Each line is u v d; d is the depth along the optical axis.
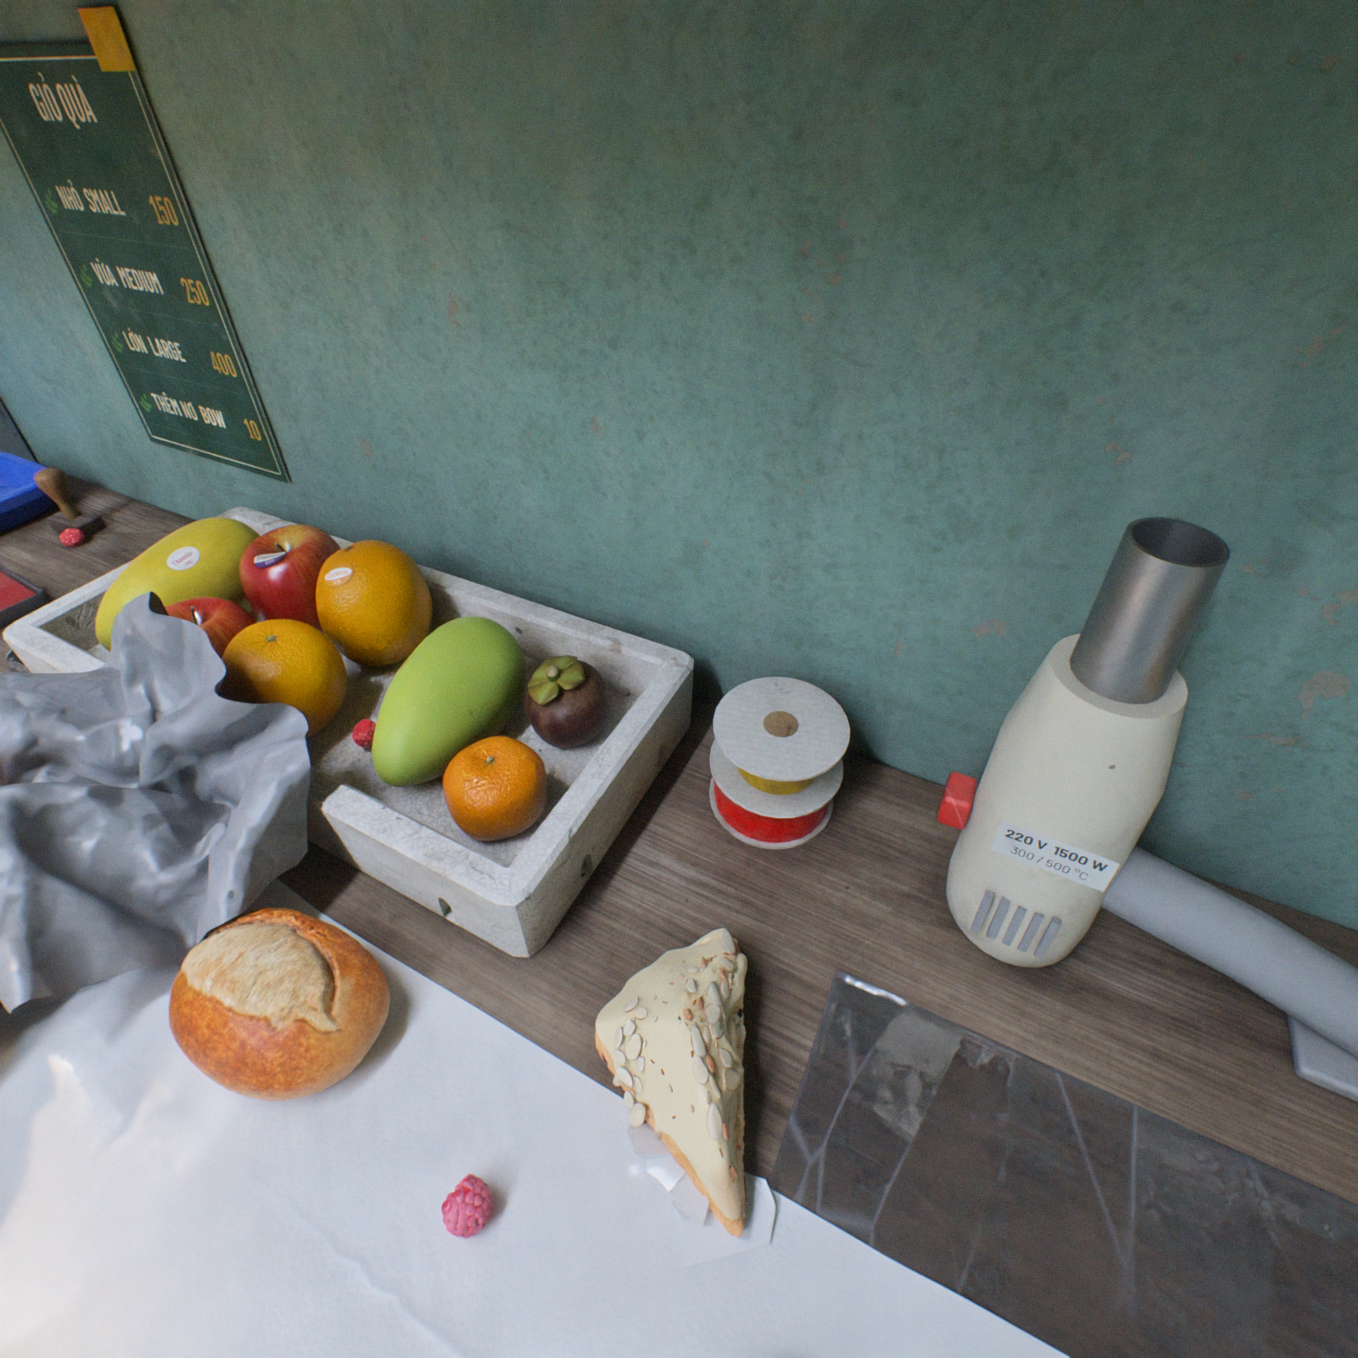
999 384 0.336
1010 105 0.281
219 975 0.337
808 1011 0.370
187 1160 0.325
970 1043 0.356
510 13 0.350
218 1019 0.329
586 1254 0.296
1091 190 0.283
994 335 0.326
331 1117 0.337
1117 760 0.294
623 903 0.419
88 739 0.430
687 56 0.324
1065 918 0.350
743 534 0.451
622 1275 0.291
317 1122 0.335
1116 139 0.271
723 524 0.454
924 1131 0.327
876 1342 0.274
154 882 0.387
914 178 0.308
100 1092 0.347
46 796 0.377
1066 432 0.333
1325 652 0.331
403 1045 0.361
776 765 0.408
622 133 0.355
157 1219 0.308
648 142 0.352
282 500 0.682
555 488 0.506
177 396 0.664
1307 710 0.349
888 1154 0.321
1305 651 0.335
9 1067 0.357
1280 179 0.257
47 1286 0.293
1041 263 0.303
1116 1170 0.314
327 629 0.517
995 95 0.281
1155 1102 0.334
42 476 0.722
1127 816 0.307
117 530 0.764
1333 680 0.336
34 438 0.868
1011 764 0.329
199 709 0.399
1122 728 0.288
